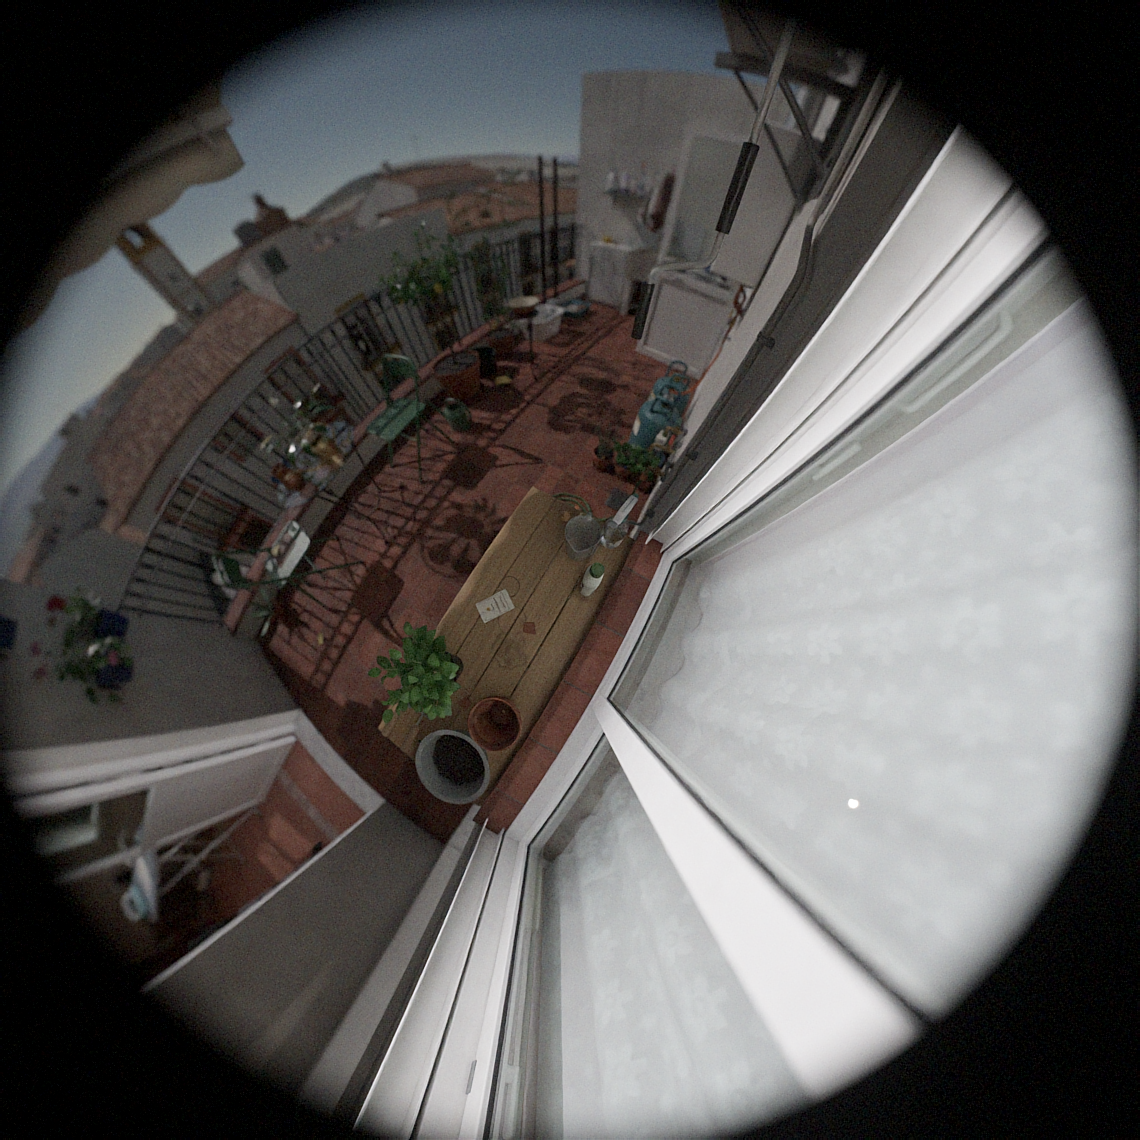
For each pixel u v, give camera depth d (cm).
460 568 154.6
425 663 55.6
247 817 85.9
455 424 182.9
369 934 35.1
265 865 72.7
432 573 153.7
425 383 191.5
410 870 73.5
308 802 100.6
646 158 99.5
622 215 171.0
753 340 41.7
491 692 71.5
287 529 115.9
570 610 79.2
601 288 252.1
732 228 43.5
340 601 147.6
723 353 99.8
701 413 88.5
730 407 42.4
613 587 75.1
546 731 62.6
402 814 105.5
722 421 45.0
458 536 161.4
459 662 69.5
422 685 49.5
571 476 174.8
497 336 204.7
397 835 89.6
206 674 77.1
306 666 132.5
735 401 40.0
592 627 71.5
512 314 155.8
